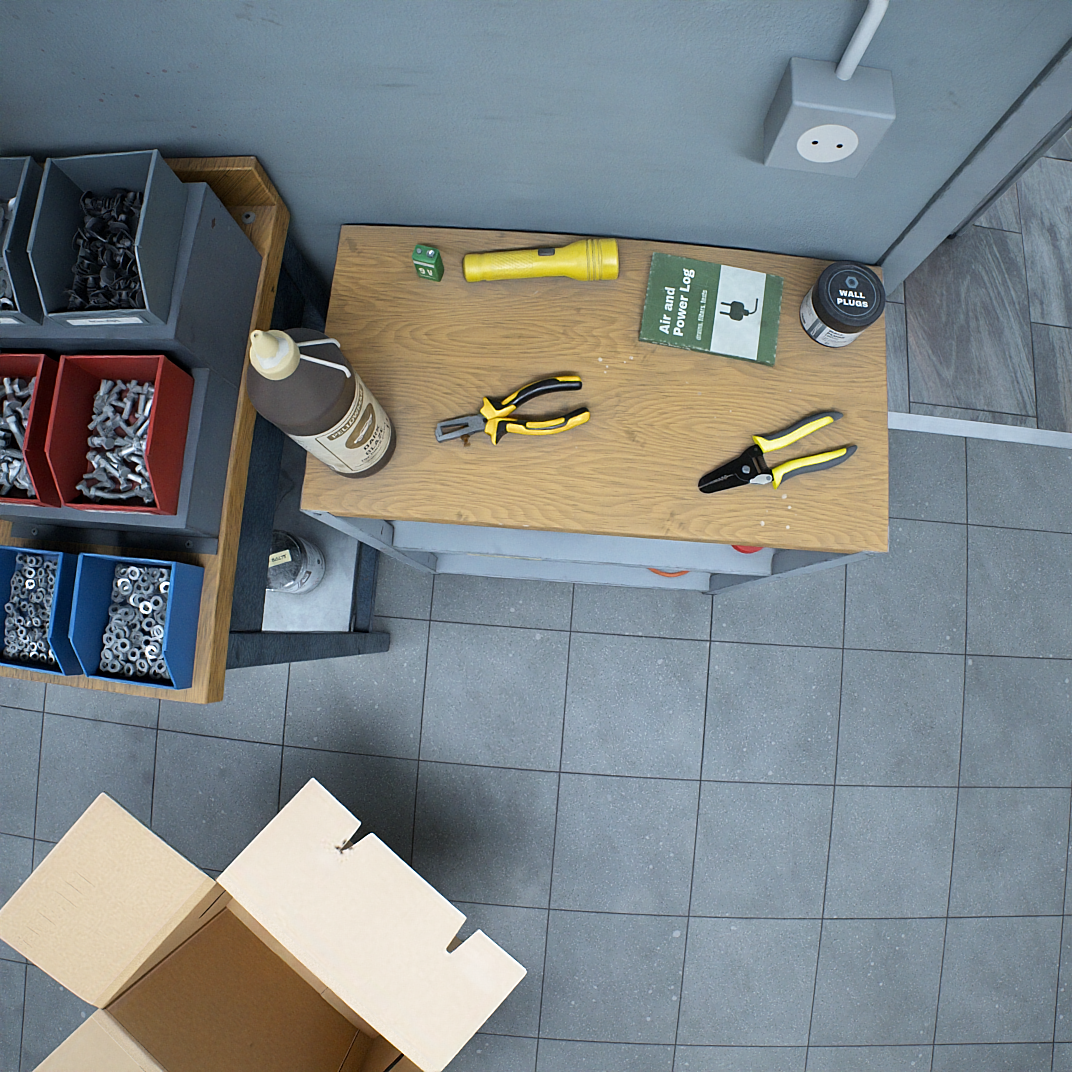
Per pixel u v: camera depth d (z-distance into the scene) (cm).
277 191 75.2
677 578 148.9
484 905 147.6
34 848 149.3
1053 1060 141.1
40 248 52.4
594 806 150.1
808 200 69.9
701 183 69.3
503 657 154.2
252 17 50.4
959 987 143.7
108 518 62.0
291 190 75.0
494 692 153.3
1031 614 154.1
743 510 74.7
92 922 98.5
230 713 153.1
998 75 49.6
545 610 155.4
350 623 136.1
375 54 54.4
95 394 61.8
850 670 153.1
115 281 54.7
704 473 75.2
